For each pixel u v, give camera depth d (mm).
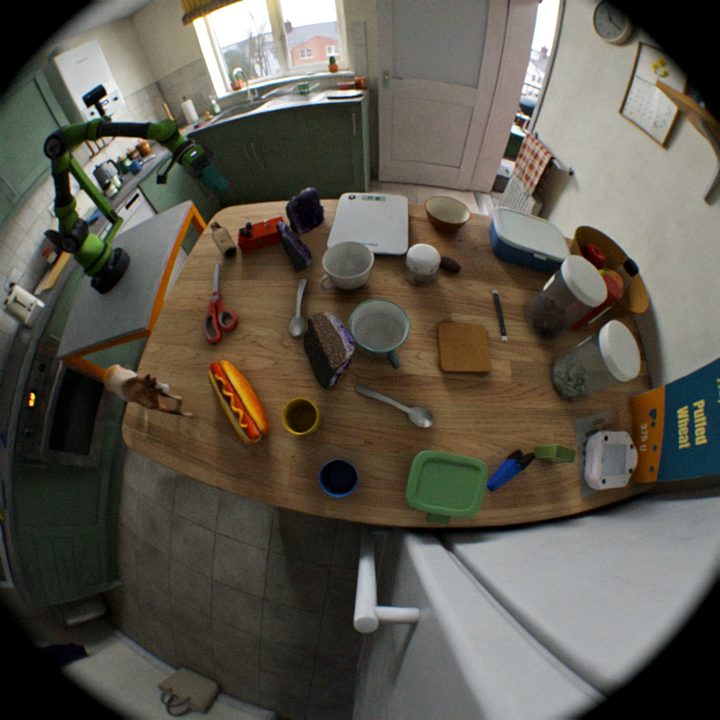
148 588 817
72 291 777
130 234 686
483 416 356
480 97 1101
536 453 313
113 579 755
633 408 310
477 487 273
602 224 488
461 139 1504
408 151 1729
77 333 519
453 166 1768
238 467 349
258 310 460
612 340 230
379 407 375
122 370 303
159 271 563
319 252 508
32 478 452
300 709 426
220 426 376
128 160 1043
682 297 225
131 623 624
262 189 1807
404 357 404
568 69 304
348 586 903
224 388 350
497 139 1416
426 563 202
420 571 191
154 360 436
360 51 989
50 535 426
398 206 532
